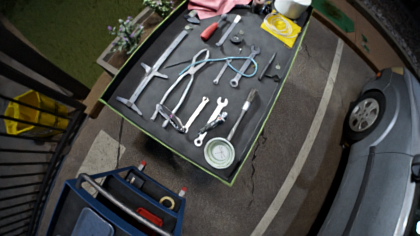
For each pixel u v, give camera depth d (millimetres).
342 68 1689
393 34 1834
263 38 628
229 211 1266
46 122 941
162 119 526
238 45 607
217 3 612
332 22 1720
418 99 772
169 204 1111
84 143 1232
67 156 1188
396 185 624
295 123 1468
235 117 552
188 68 567
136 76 543
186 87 554
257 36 626
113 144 1265
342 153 1474
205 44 592
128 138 1289
